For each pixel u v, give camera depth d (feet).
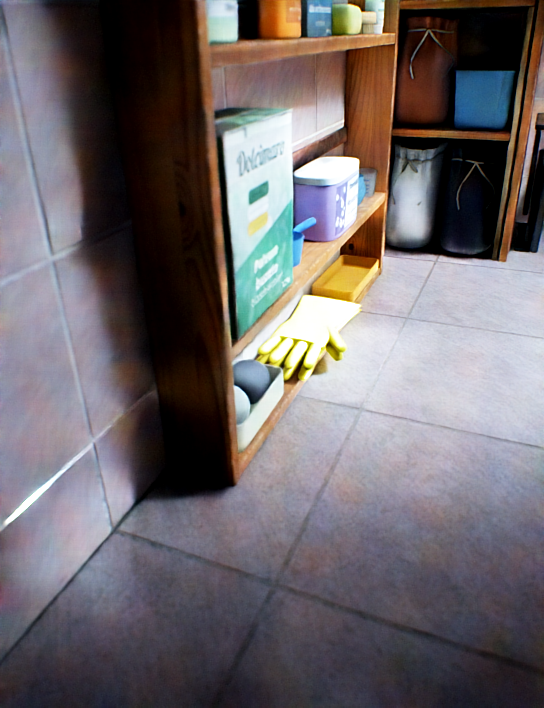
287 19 2.377
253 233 2.162
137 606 1.907
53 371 1.756
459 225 4.537
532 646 1.739
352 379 3.090
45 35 1.511
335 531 2.166
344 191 3.150
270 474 2.448
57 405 1.798
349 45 2.810
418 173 4.551
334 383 3.060
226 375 2.123
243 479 2.426
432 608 1.870
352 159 3.387
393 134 4.424
